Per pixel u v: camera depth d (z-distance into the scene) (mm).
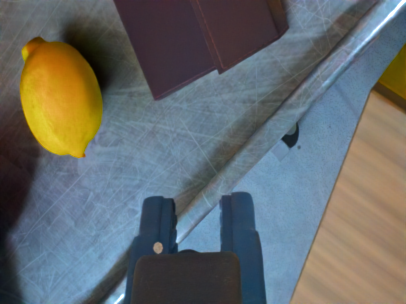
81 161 560
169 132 511
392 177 545
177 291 177
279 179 1544
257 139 451
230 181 471
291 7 439
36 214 603
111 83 523
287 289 1619
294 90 432
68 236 592
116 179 548
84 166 560
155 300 175
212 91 484
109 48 515
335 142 1454
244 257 230
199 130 498
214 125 491
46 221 600
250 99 471
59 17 528
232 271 181
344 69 411
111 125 535
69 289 611
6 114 585
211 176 505
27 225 613
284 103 436
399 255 562
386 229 561
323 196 1504
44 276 621
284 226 1573
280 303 1640
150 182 533
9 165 601
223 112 484
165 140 515
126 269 572
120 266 574
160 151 520
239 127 482
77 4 517
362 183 559
